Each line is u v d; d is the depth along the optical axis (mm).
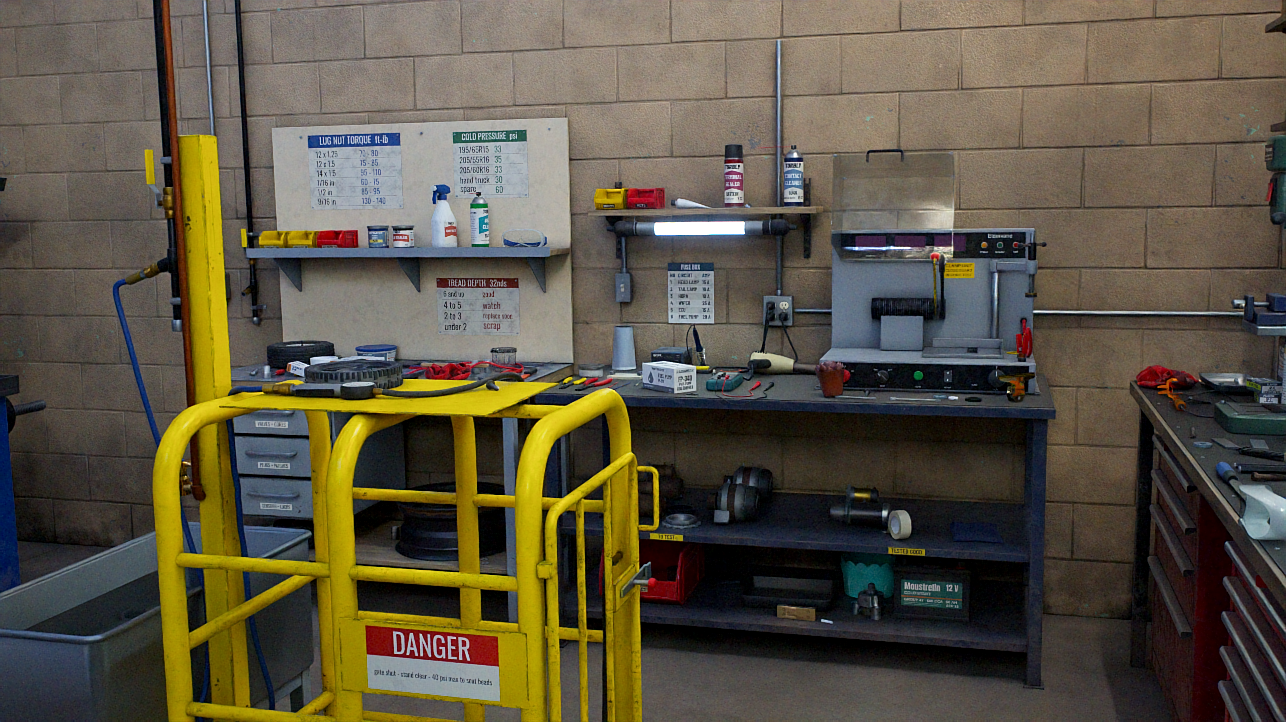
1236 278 4027
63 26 5097
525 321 4691
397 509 4969
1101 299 4147
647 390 3980
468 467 2776
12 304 5346
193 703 2393
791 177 4210
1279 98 3925
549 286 4647
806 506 4276
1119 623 4229
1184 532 2812
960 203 4229
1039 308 4204
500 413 2436
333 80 4801
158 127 5037
